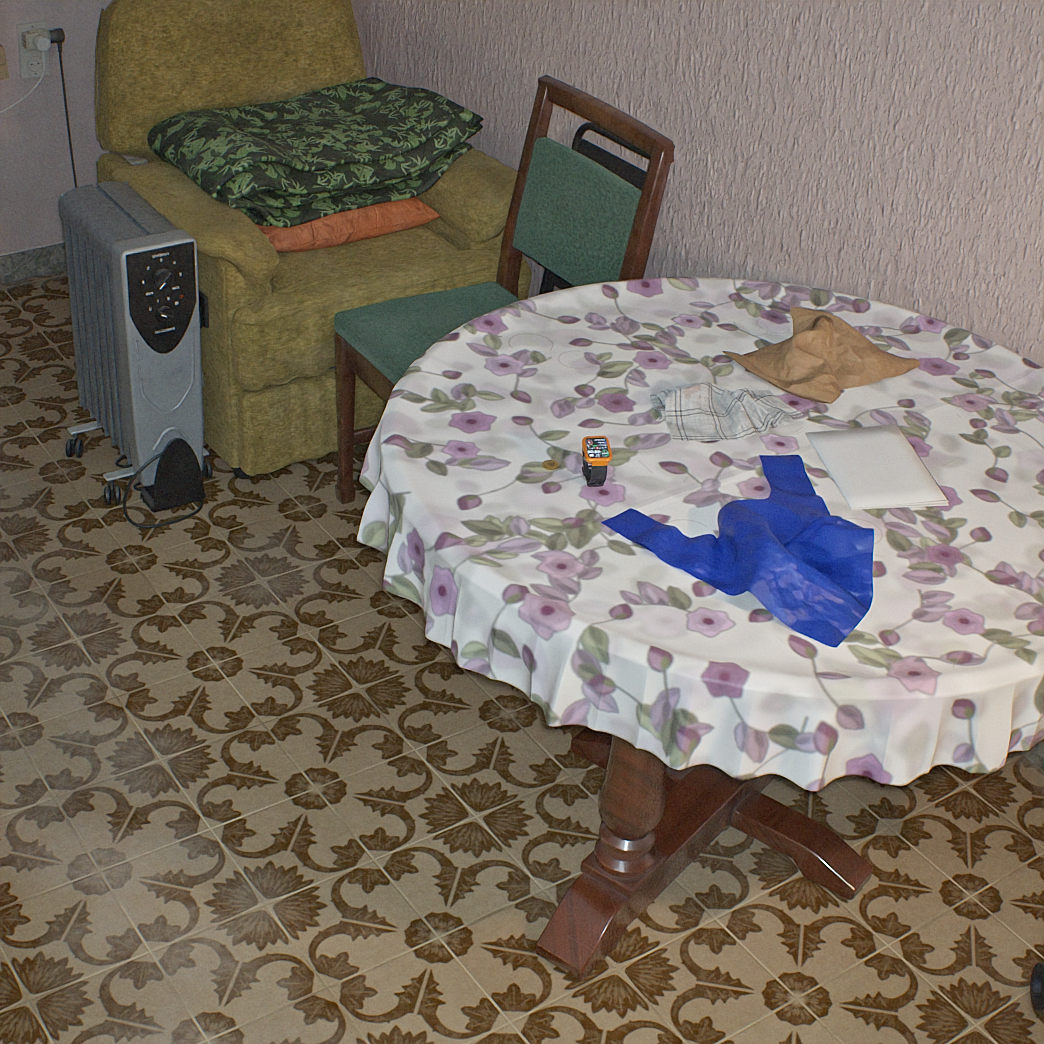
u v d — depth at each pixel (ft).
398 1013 7.689
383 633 10.238
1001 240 8.685
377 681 9.830
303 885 8.362
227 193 10.742
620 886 7.960
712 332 8.650
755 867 8.686
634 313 8.781
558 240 10.616
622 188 10.050
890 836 8.948
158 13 11.640
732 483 7.341
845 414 7.974
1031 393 8.319
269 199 11.027
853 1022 7.798
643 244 9.977
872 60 9.085
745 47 9.941
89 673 9.698
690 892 8.501
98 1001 7.601
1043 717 6.392
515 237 11.026
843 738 6.163
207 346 11.108
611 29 11.002
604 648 6.216
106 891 8.214
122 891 8.224
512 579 6.551
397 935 8.116
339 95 12.166
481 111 12.662
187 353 10.678
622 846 7.882
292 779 9.042
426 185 11.659
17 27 13.072
